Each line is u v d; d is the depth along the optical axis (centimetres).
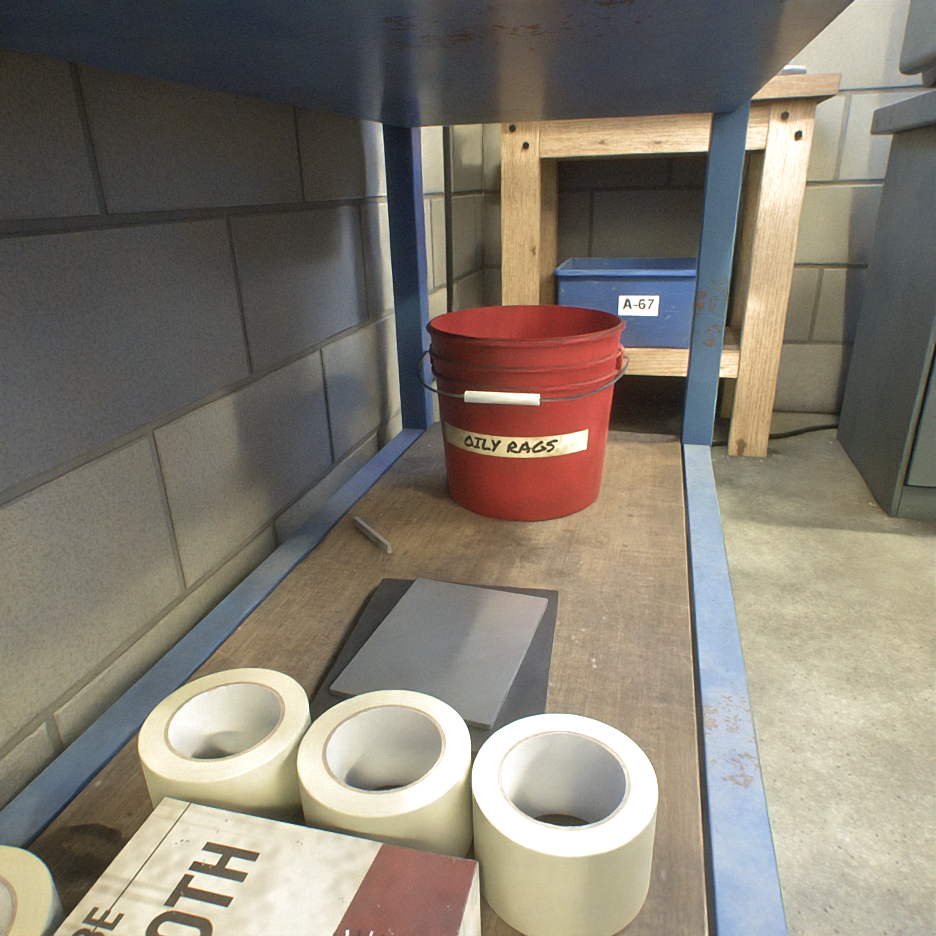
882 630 104.4
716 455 172.0
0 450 55.7
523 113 95.7
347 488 108.0
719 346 115.0
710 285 111.8
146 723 50.1
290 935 35.1
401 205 118.8
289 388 99.8
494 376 87.1
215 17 38.2
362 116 93.5
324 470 112.7
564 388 87.1
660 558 85.4
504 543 90.0
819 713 88.6
